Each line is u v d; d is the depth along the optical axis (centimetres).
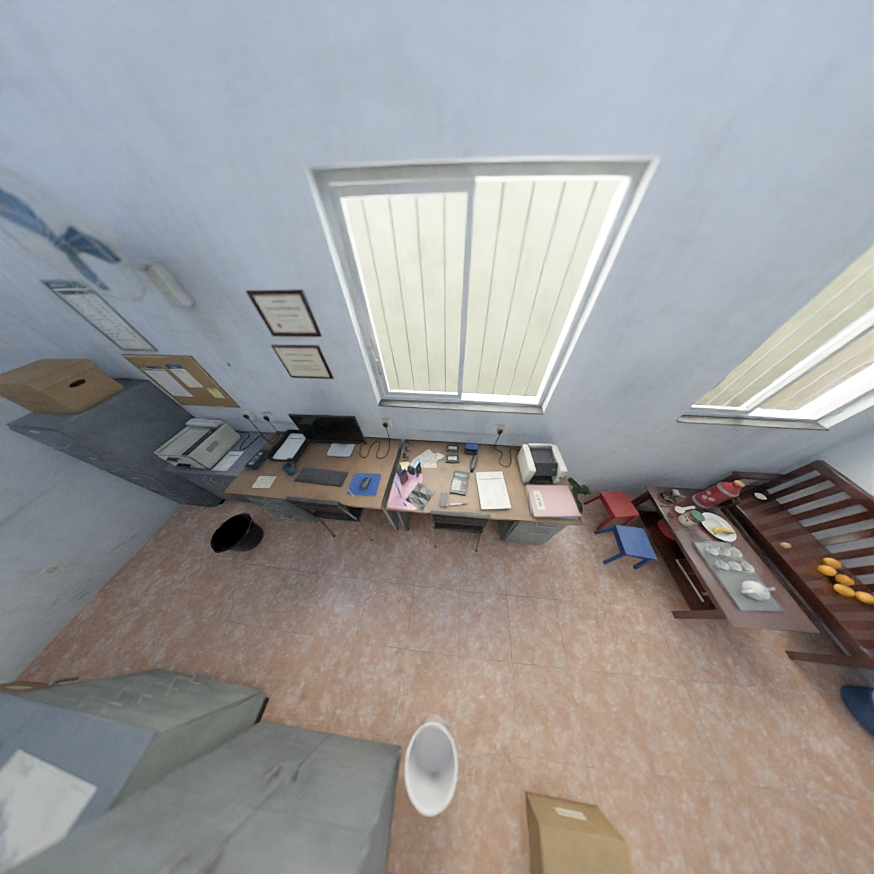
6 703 80.1
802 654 133.6
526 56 55.6
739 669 136.6
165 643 149.1
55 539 149.6
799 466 166.8
